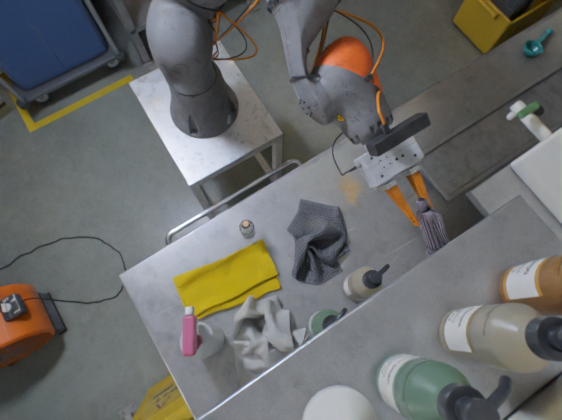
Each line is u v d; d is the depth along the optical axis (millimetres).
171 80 1052
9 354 1593
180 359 968
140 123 2132
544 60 1229
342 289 1021
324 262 1038
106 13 2335
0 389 1749
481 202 829
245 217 1073
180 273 1028
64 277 1891
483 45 2234
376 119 753
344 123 779
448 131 1156
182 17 949
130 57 2251
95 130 2116
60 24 1813
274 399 513
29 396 1742
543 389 525
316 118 786
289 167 2069
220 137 1346
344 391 499
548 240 579
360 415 473
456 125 1162
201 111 1236
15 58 1824
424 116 716
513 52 1237
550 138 729
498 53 1235
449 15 2361
